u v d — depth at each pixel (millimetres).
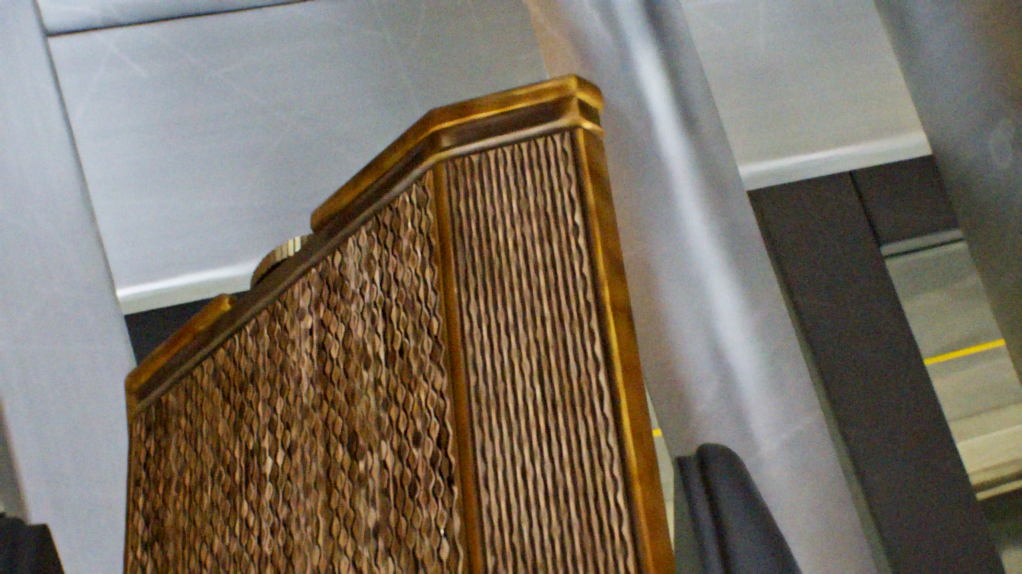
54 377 298
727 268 227
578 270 83
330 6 375
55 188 310
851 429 594
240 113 359
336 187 360
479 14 387
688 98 233
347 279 93
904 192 637
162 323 567
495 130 90
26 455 292
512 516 77
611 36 235
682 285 226
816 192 624
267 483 92
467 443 79
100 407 299
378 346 88
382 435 85
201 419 100
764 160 398
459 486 79
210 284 347
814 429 223
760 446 220
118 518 294
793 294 606
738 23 410
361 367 89
